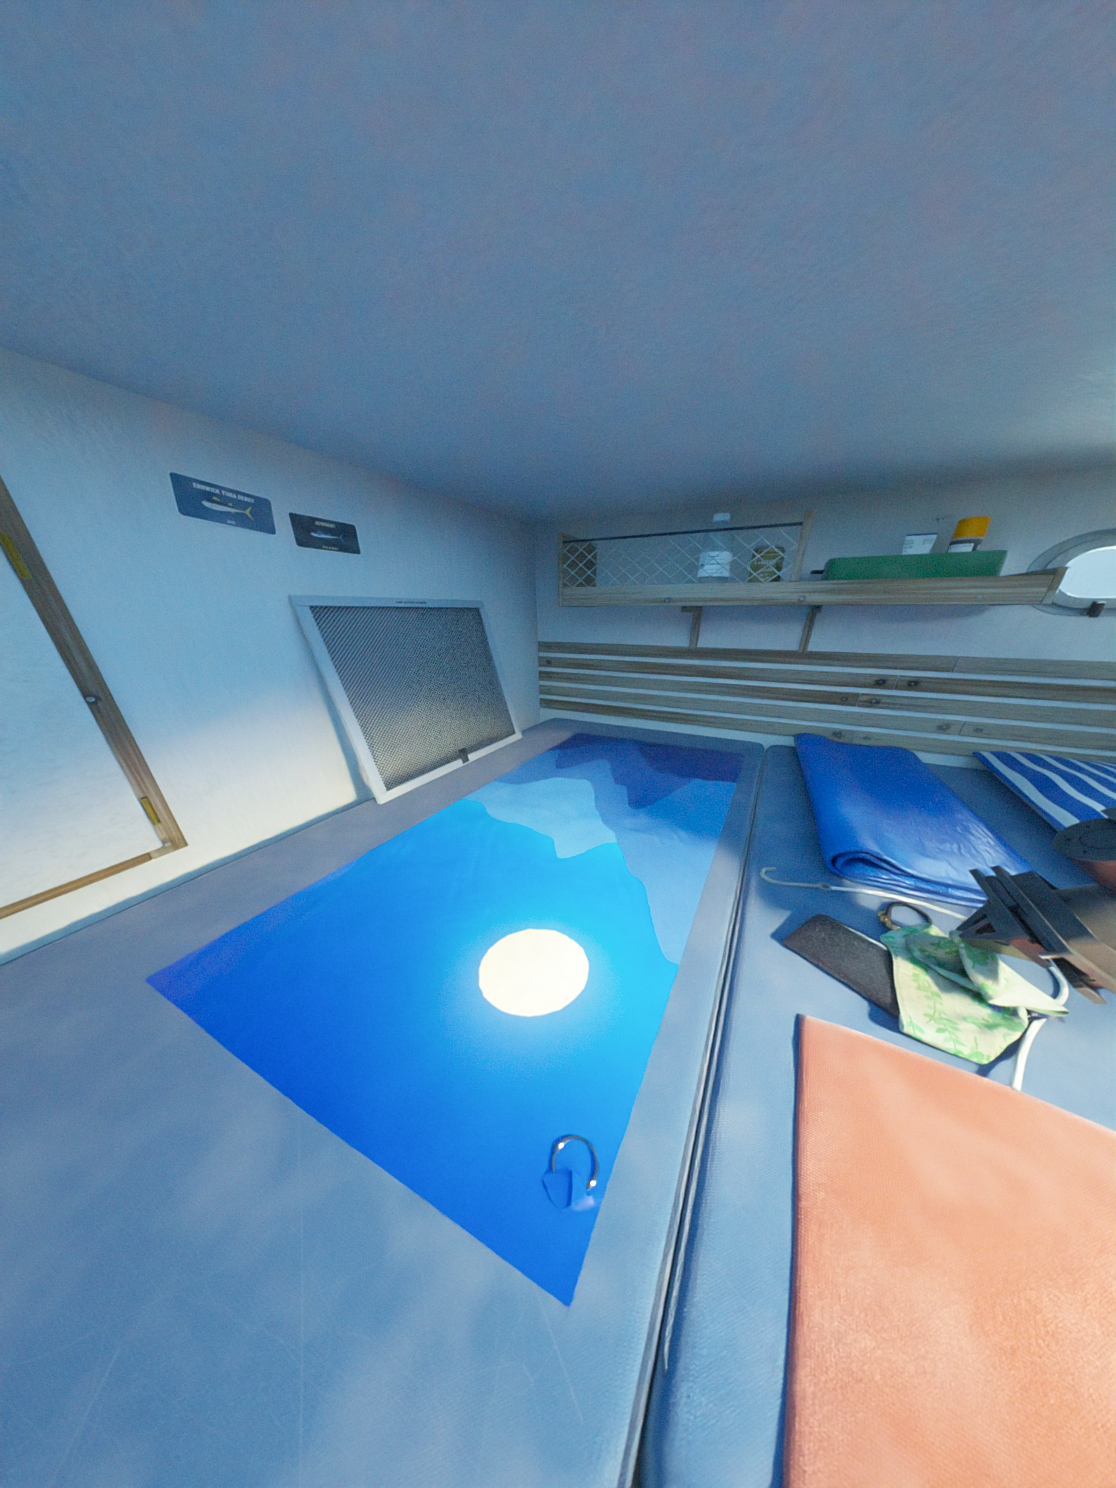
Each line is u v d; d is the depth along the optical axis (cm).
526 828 68.7
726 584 85.4
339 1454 17.8
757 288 31.7
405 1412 18.7
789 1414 18.6
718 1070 32.9
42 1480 17.2
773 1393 19.1
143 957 43.2
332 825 69.8
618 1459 17.8
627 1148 27.9
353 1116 29.6
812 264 29.5
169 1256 23.2
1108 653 80.0
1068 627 81.0
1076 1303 21.6
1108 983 29.8
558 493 87.3
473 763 98.1
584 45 18.1
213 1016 36.9
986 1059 32.6
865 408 50.6
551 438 59.4
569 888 53.8
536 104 20.2
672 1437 18.2
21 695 42.0
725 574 88.0
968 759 96.5
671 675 119.5
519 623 123.3
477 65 18.8
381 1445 18.0
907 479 78.0
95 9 17.0
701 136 21.6
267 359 40.7
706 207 25.4
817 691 104.0
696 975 41.1
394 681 81.3
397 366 41.9
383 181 23.8
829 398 48.2
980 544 76.2
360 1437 18.1
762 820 71.7
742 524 97.6
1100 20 17.3
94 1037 35.1
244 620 60.8
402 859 60.1
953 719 94.7
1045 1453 17.7
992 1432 18.2
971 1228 24.2
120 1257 23.2
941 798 72.5
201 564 55.2
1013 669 86.4
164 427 49.5
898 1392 19.1
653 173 23.4
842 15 17.2
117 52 18.3
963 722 94.1
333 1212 24.9
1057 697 85.1
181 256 28.9
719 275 30.5
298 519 64.3
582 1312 21.4
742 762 98.5
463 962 42.5
